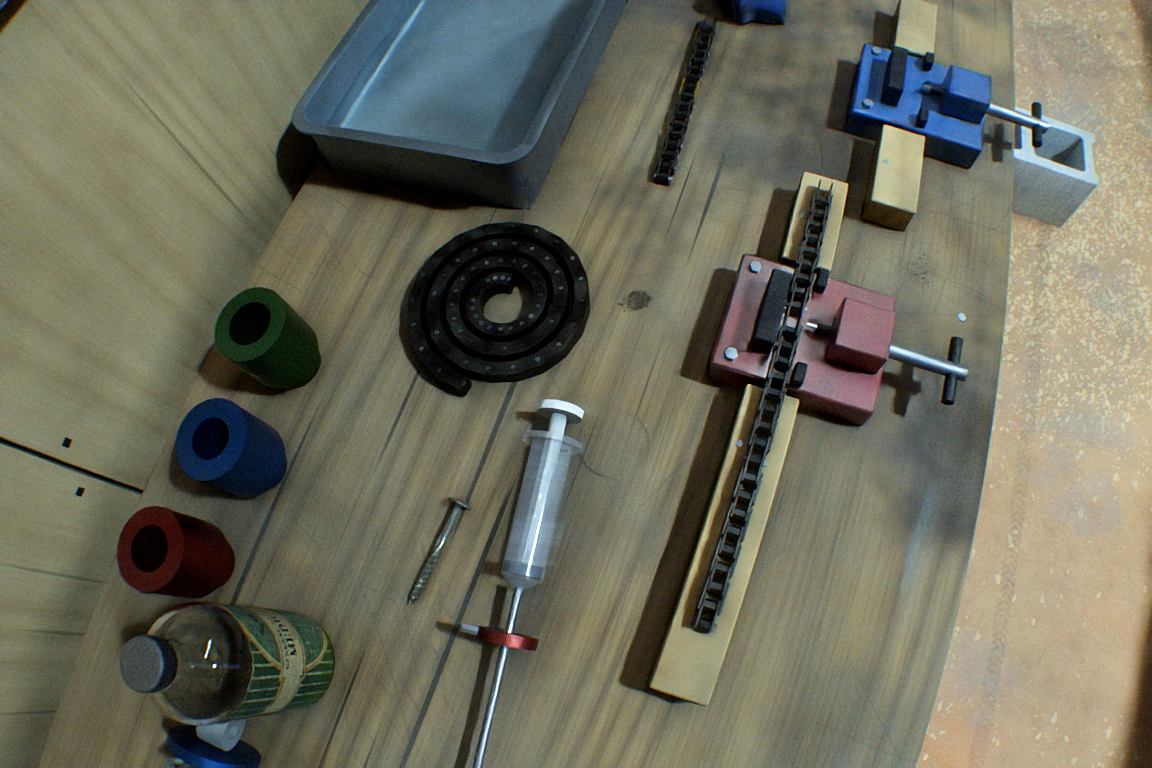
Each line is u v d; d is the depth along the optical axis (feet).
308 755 1.446
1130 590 3.900
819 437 1.592
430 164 1.809
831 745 1.347
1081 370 4.490
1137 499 4.107
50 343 1.403
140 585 1.360
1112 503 4.127
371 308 1.841
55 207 1.307
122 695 1.528
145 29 1.363
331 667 1.491
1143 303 4.611
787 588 1.480
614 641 1.481
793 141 1.899
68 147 1.287
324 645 1.486
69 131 1.274
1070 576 4.003
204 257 1.845
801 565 1.494
